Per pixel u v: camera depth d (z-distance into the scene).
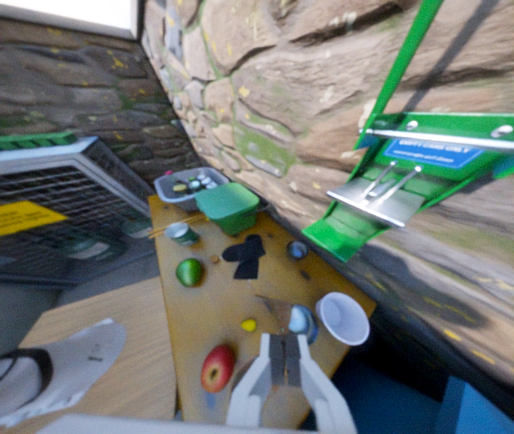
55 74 0.654
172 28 0.403
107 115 0.828
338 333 0.268
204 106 0.534
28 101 0.662
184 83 0.563
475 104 0.111
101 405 0.310
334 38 0.153
